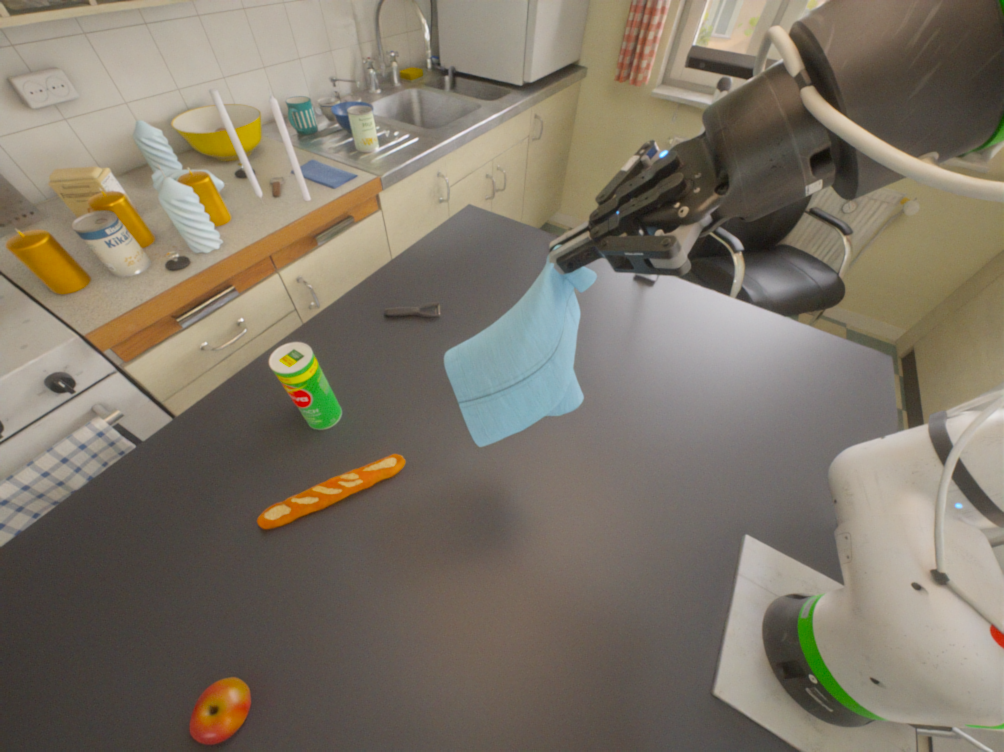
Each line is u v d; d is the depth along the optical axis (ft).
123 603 1.822
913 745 1.583
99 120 3.329
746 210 0.740
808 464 2.446
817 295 5.353
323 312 3.135
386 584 1.927
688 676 1.741
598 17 6.128
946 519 1.358
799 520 2.216
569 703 1.666
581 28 6.143
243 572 1.931
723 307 3.385
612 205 0.921
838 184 0.733
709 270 5.631
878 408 2.753
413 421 2.527
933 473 1.407
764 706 1.652
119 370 3.060
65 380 2.293
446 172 4.704
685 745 1.593
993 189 0.444
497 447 2.434
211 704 1.477
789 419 2.660
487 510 2.182
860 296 6.774
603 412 2.634
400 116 5.559
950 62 0.506
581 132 7.411
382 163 3.940
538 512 2.187
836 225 5.417
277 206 3.332
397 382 2.721
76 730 1.537
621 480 2.328
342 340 2.951
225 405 2.543
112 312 2.448
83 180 2.797
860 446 1.697
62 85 3.005
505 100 5.334
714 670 1.759
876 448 1.612
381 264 4.413
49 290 2.554
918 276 6.161
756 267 5.627
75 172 2.794
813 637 1.564
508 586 1.944
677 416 2.638
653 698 1.687
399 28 5.462
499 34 5.362
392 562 1.992
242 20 3.889
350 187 3.593
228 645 1.741
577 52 6.375
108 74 3.255
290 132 4.404
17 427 2.243
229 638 1.758
